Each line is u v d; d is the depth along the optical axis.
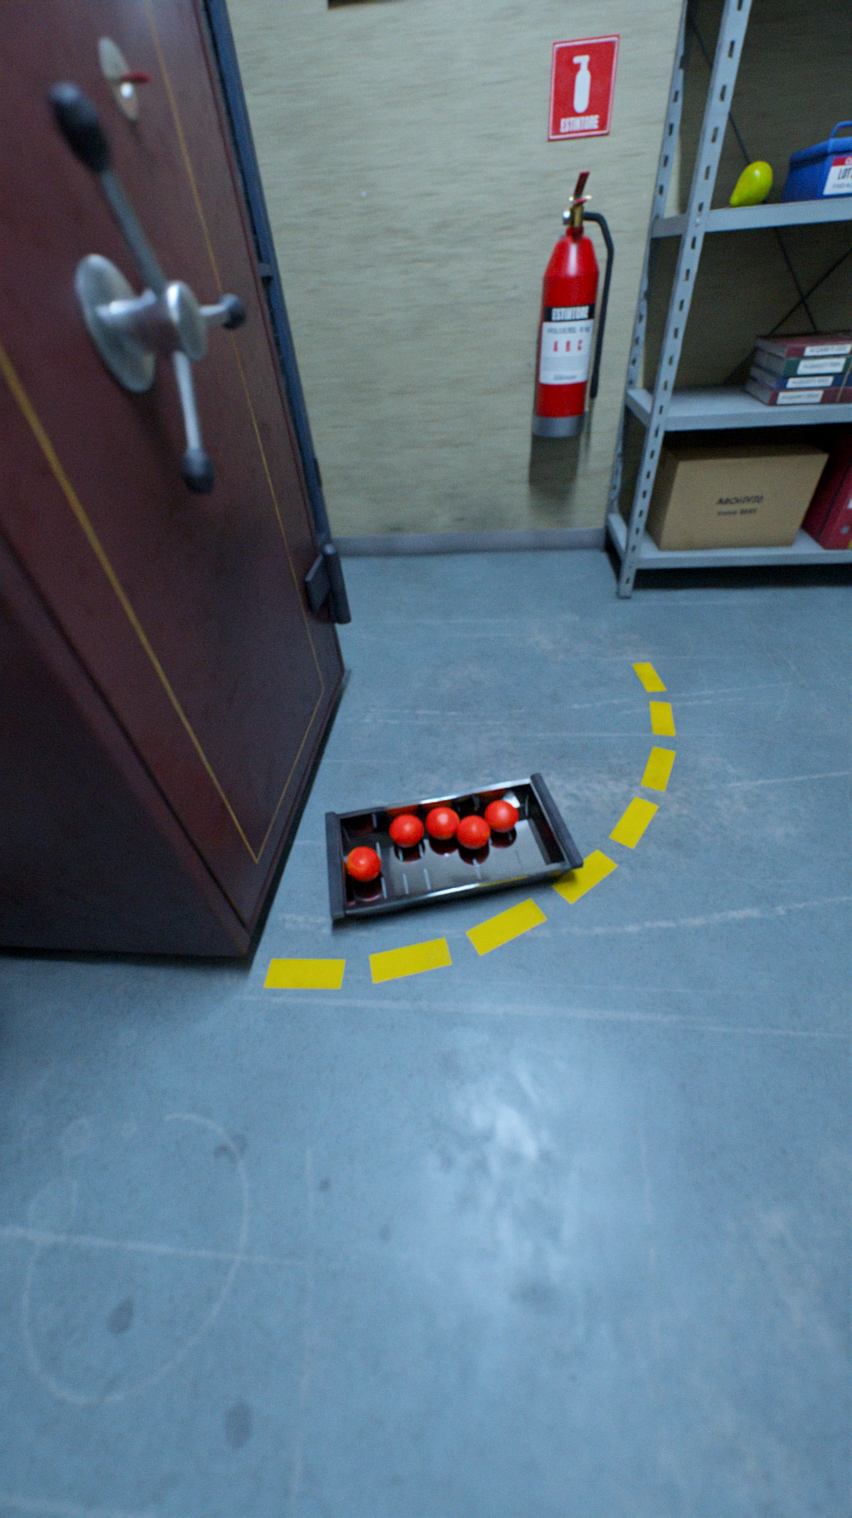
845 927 0.853
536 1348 0.546
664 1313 0.558
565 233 1.355
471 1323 0.562
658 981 0.809
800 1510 0.467
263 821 0.876
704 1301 0.563
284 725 0.963
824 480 1.571
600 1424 0.508
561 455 1.793
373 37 1.230
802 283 1.459
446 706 1.341
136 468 0.556
